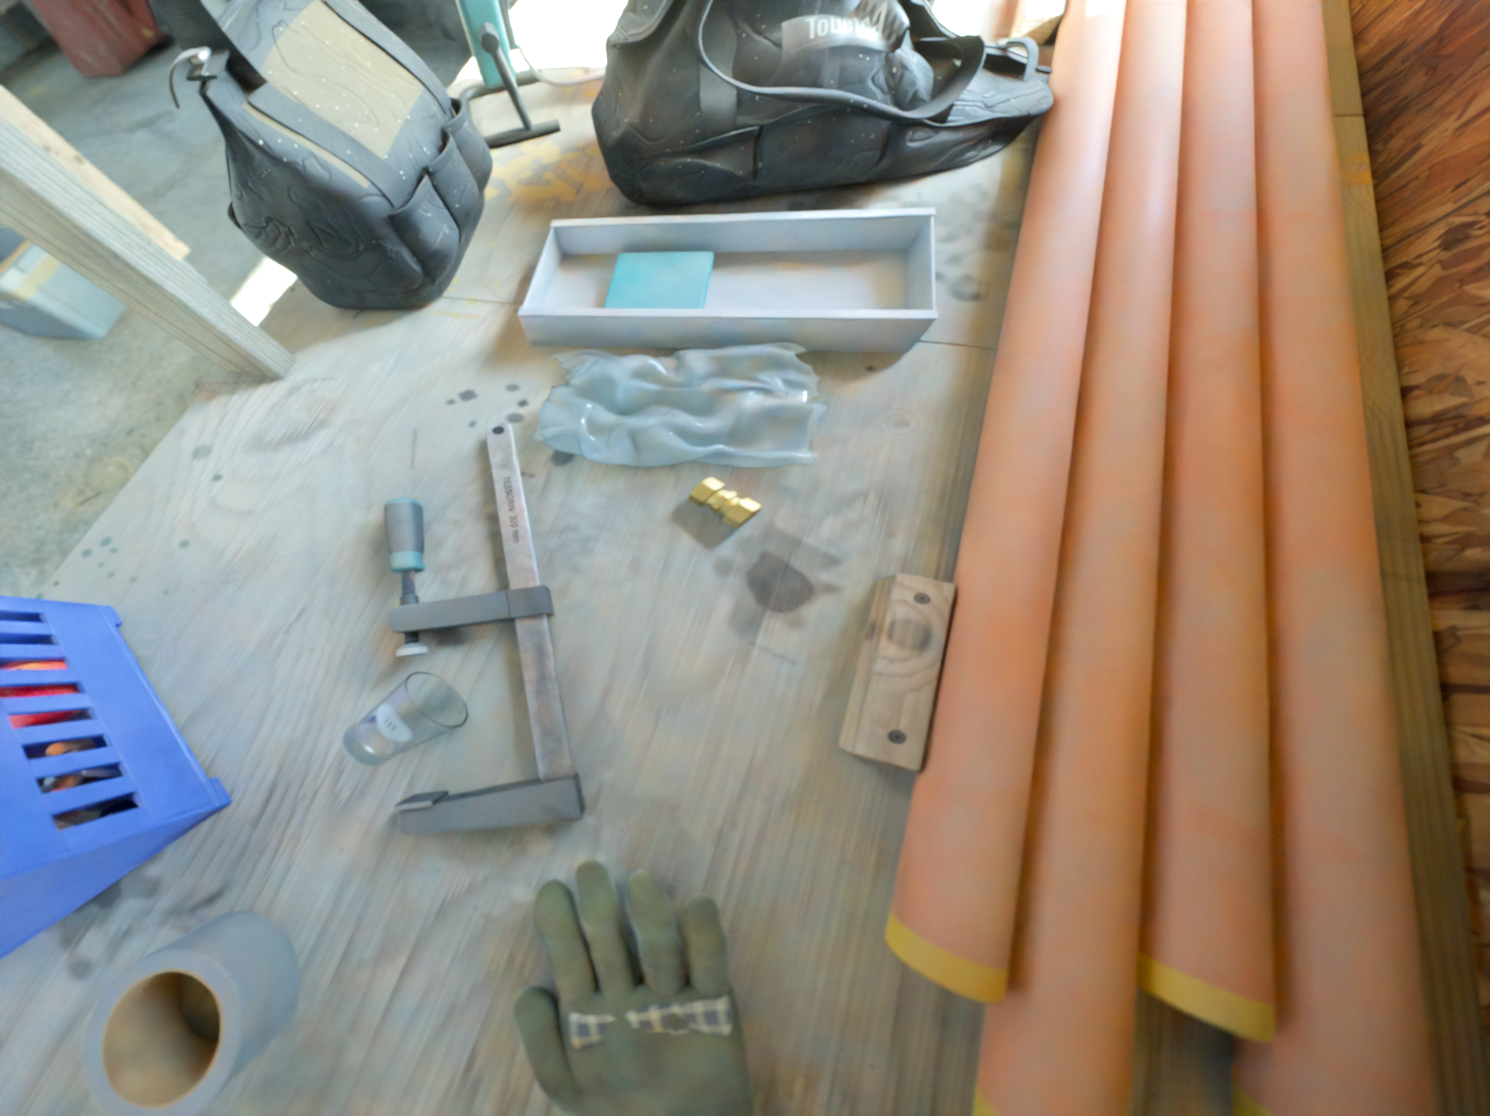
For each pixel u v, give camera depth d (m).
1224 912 0.235
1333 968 0.226
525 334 0.514
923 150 0.468
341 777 0.368
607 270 0.529
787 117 0.427
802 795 0.321
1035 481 0.327
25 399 2.123
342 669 0.401
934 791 0.281
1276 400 0.335
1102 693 0.277
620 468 0.435
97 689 0.371
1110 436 0.335
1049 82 0.515
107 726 0.351
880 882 0.297
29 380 2.170
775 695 0.346
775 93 0.396
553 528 0.422
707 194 0.495
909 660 0.314
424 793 0.350
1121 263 0.388
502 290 0.545
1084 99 0.457
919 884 0.265
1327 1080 0.214
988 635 0.299
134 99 3.112
